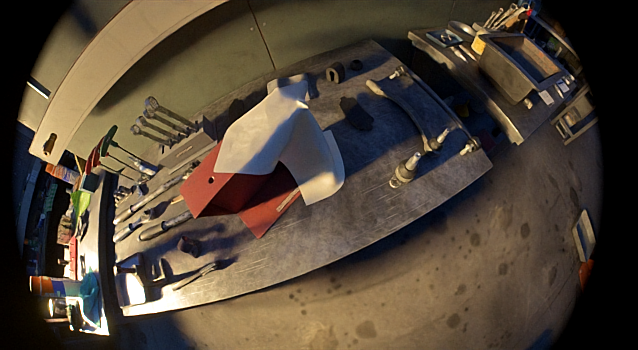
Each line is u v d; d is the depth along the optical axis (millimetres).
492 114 396
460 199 1018
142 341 993
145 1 172
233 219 385
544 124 984
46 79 147
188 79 451
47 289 196
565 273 515
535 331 469
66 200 1274
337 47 556
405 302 881
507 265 766
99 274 366
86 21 143
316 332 912
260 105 249
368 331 860
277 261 337
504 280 737
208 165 232
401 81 438
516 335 535
